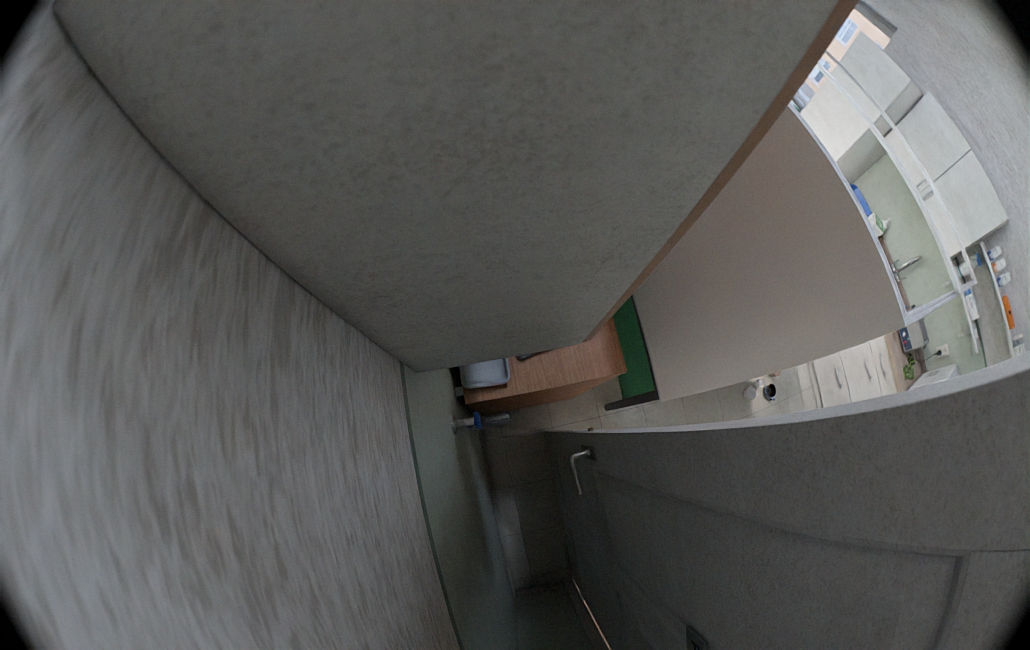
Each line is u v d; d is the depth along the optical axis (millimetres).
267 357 162
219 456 104
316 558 152
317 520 170
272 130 94
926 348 1164
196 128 73
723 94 115
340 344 277
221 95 68
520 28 84
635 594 631
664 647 454
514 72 102
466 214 187
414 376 554
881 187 1339
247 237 146
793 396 2035
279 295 184
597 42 91
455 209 180
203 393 104
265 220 141
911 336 1145
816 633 134
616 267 301
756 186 564
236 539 96
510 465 1850
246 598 83
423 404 581
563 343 568
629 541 669
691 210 220
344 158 123
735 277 708
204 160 89
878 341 1357
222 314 125
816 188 408
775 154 481
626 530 686
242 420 128
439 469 591
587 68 103
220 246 125
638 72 106
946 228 748
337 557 176
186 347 97
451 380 1062
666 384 1148
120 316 60
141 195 67
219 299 124
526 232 218
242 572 90
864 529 123
